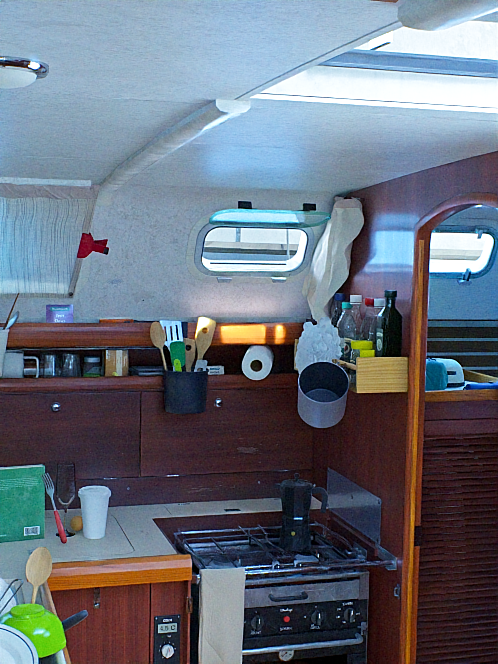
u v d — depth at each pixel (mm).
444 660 3191
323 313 3395
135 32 1199
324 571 2885
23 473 2979
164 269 3348
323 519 3434
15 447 3286
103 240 3163
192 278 3395
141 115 1918
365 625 2994
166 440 3426
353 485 3223
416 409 2803
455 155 2472
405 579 2854
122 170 2653
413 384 2805
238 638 2797
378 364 2819
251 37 1212
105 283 3326
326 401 2943
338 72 1739
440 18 982
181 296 3427
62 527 2975
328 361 2995
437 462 3119
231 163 2633
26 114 1924
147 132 2140
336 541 3383
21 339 3261
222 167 2708
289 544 3102
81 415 3337
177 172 2803
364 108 1798
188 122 1917
